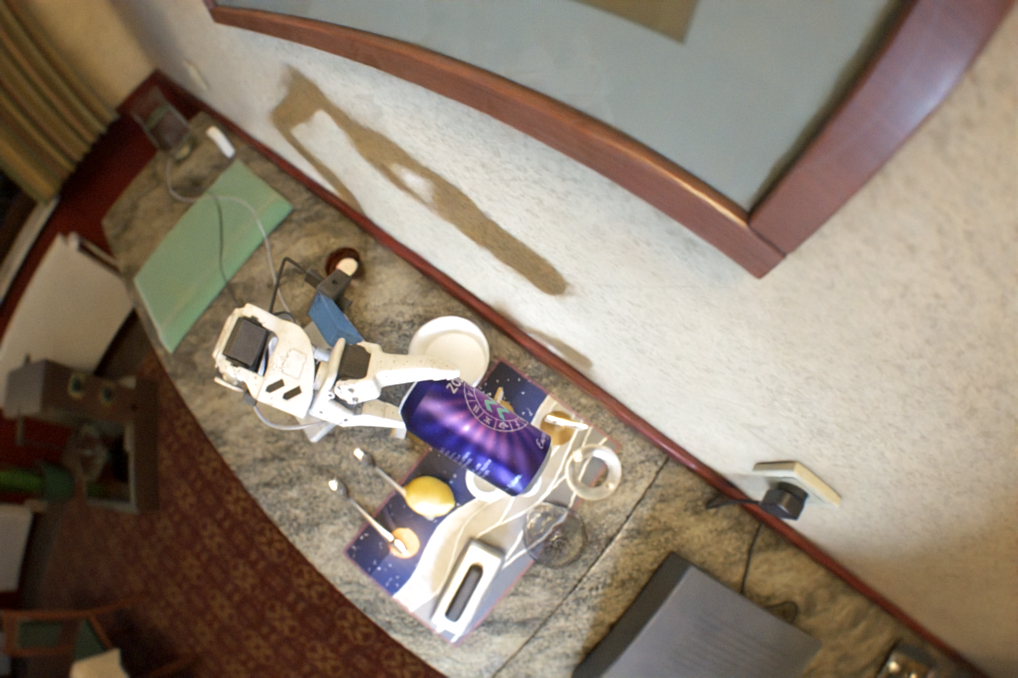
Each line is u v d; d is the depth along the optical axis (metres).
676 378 0.353
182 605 1.118
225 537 1.251
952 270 0.088
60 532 1.150
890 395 0.159
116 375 1.492
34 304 0.896
